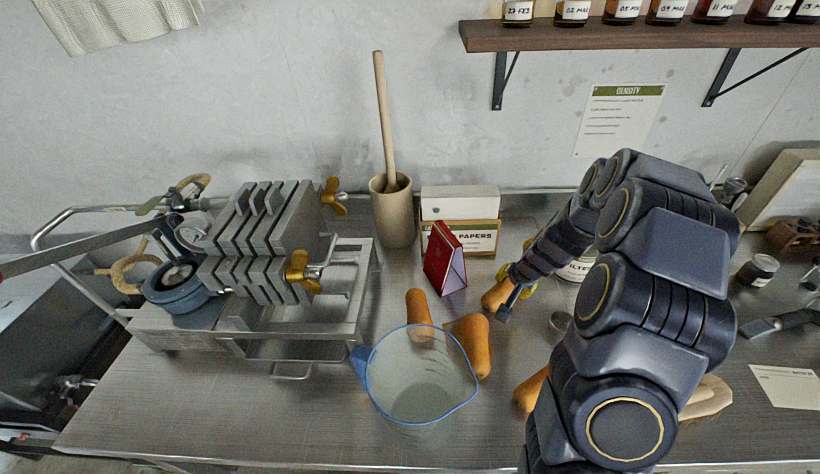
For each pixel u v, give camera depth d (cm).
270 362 64.3
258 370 63.8
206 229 51.1
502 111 78.6
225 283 50.6
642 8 62.7
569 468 16.5
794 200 78.7
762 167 86.3
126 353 67.7
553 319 68.9
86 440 54.5
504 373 61.0
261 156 88.8
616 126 79.9
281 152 87.9
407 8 64.3
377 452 52.0
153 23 49.7
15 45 69.4
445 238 69.0
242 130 83.5
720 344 14.6
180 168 92.0
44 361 86.0
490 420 54.8
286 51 70.3
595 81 72.9
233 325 60.9
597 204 24.1
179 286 59.8
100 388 61.8
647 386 15.1
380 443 53.0
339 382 61.3
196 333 60.4
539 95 75.6
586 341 17.3
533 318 69.9
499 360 63.1
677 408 15.3
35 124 82.9
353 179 93.5
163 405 58.9
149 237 56.7
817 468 52.5
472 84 74.4
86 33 49.4
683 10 50.6
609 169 23.2
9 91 76.7
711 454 48.5
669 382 15.2
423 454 51.4
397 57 70.9
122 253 118.6
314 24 66.6
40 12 47.8
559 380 18.9
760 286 70.5
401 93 76.3
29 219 107.7
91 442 54.2
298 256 47.9
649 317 15.2
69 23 49.0
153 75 74.0
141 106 79.3
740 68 69.3
